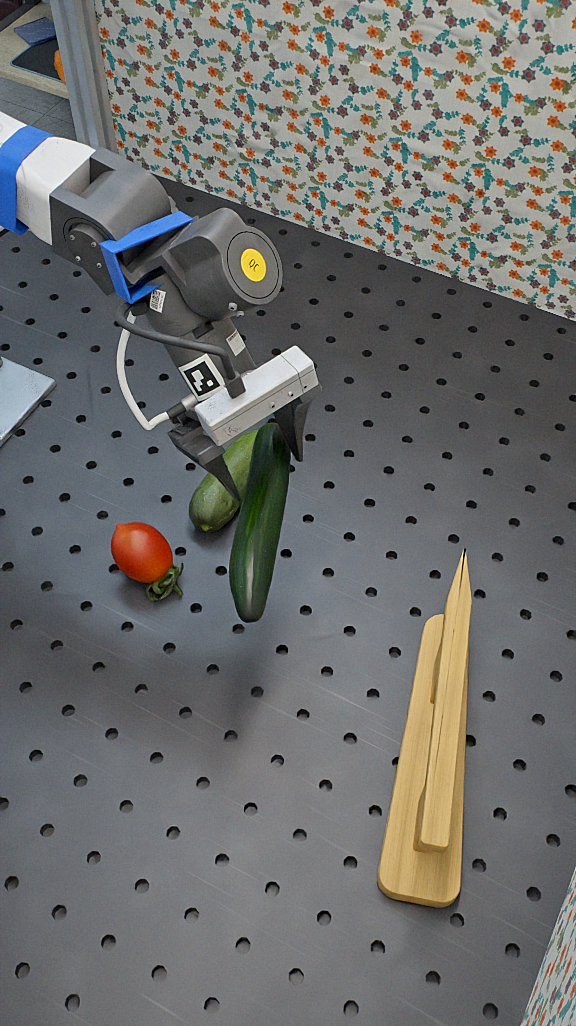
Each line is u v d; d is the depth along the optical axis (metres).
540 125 1.050
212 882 0.828
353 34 1.077
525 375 1.170
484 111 1.070
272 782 0.879
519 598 0.991
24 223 0.729
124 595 0.990
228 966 0.790
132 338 1.202
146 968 0.789
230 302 0.683
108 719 0.913
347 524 1.043
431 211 1.206
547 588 0.998
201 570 1.008
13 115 2.829
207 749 0.896
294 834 0.862
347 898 0.821
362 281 1.265
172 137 1.324
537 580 1.003
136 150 1.376
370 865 0.837
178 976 0.786
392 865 0.815
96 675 0.939
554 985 0.701
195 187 1.374
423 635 0.942
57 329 1.211
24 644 0.958
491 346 1.198
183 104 1.271
